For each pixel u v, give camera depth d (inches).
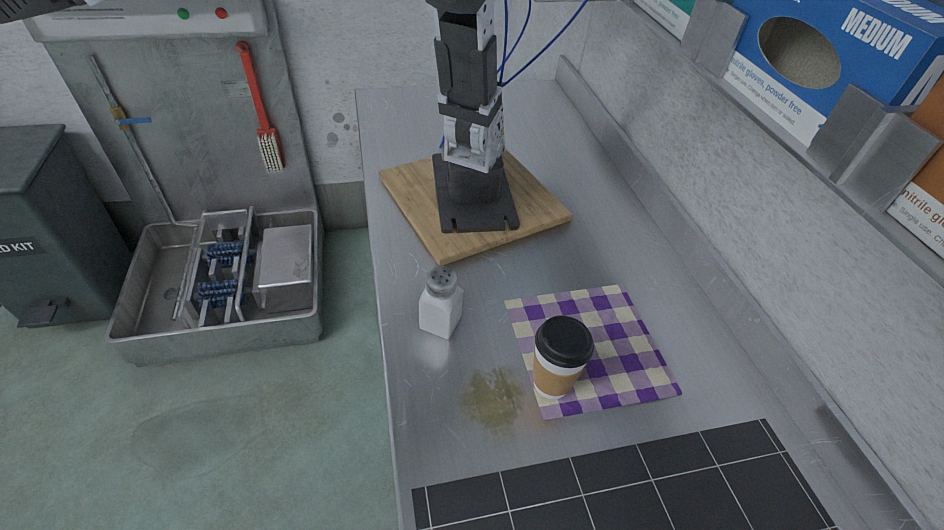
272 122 62.63
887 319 19.37
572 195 35.17
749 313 25.86
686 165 30.51
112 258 65.89
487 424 22.81
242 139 63.41
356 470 53.88
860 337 20.56
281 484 52.44
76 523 48.83
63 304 60.88
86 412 56.74
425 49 62.19
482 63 24.00
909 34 14.64
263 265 63.51
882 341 19.66
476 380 24.38
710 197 28.68
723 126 26.99
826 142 17.33
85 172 64.30
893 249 18.83
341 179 73.46
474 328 26.57
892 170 15.26
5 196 49.89
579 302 28.22
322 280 69.52
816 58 20.43
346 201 76.41
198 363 61.93
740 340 26.75
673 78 30.79
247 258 67.54
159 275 68.60
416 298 27.80
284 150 65.78
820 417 22.26
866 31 15.86
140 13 48.76
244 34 52.12
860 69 16.19
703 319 27.89
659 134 32.93
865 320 20.26
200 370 61.27
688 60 23.56
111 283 65.02
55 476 51.76
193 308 62.38
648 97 33.69
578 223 33.08
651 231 32.92
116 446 54.26
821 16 17.32
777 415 23.95
